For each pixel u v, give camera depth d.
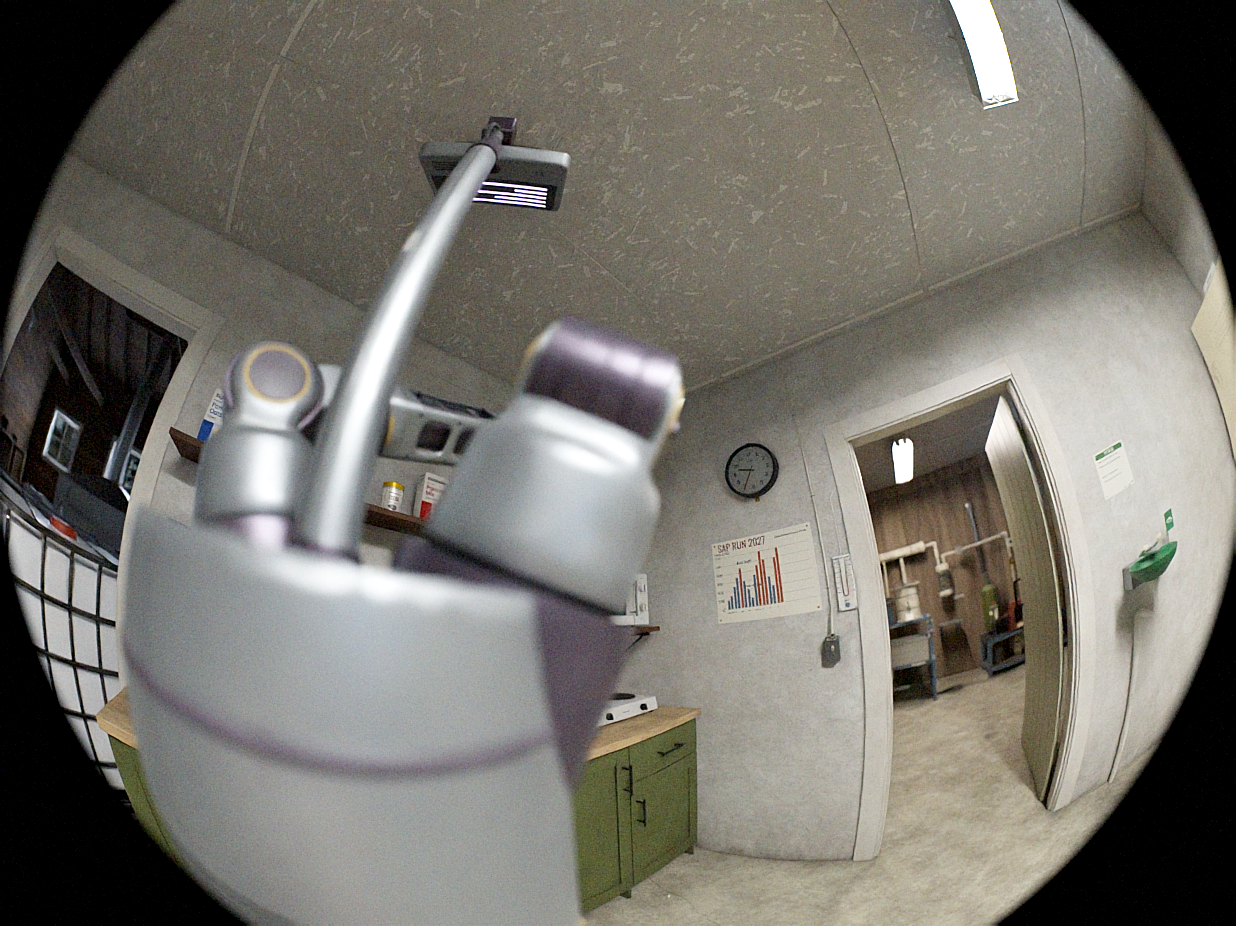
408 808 0.082
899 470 3.128
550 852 0.119
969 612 2.885
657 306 1.611
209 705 0.055
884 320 1.586
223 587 0.081
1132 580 0.368
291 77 0.489
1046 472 0.883
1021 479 1.136
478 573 0.189
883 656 1.108
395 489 1.249
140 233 0.497
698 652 1.647
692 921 0.522
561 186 0.679
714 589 1.731
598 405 0.288
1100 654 0.398
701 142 0.949
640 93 0.807
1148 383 0.463
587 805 0.870
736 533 1.770
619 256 1.368
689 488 2.040
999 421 1.305
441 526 0.223
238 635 0.077
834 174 0.991
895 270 1.335
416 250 0.333
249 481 0.225
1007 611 2.429
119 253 0.411
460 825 0.091
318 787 0.064
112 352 2.075
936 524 3.573
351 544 0.218
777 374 1.918
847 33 0.521
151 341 2.605
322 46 0.447
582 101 0.825
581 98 0.816
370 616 0.113
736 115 0.854
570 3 0.538
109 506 1.355
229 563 0.086
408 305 0.309
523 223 1.209
